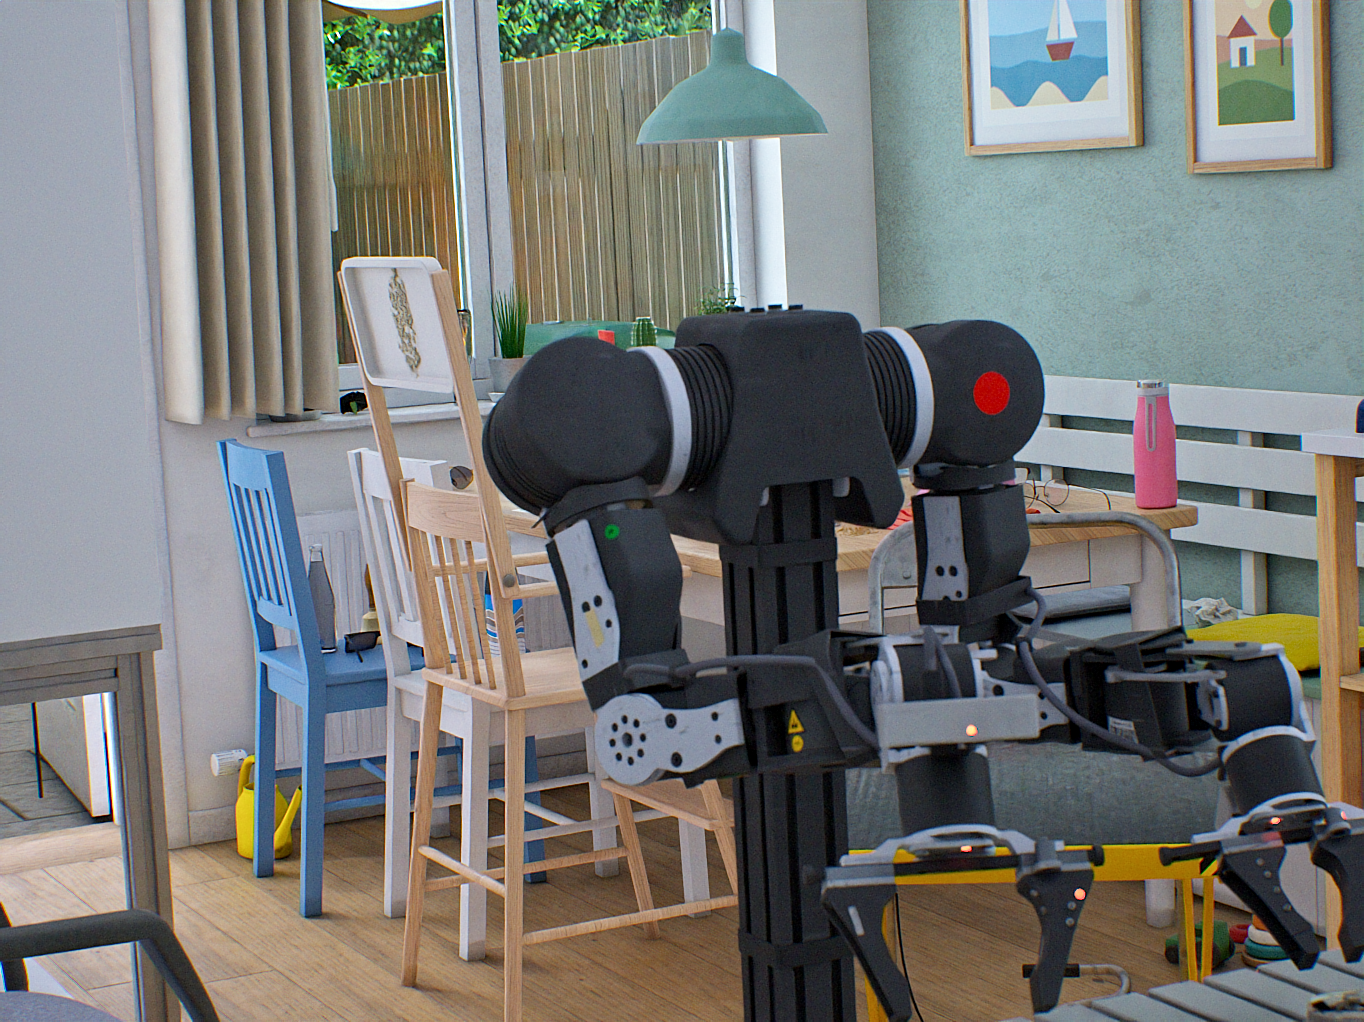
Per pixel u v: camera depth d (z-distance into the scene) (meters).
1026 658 1.902
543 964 4.666
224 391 5.510
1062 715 1.890
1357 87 4.832
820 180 6.254
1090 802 2.947
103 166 3.318
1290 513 5.114
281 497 4.959
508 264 6.059
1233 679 1.812
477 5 5.979
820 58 6.226
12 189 3.270
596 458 1.768
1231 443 5.249
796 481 1.838
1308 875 4.566
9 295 3.279
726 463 1.816
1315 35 4.884
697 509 1.836
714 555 4.295
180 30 5.337
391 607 4.917
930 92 6.069
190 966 2.600
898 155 6.214
